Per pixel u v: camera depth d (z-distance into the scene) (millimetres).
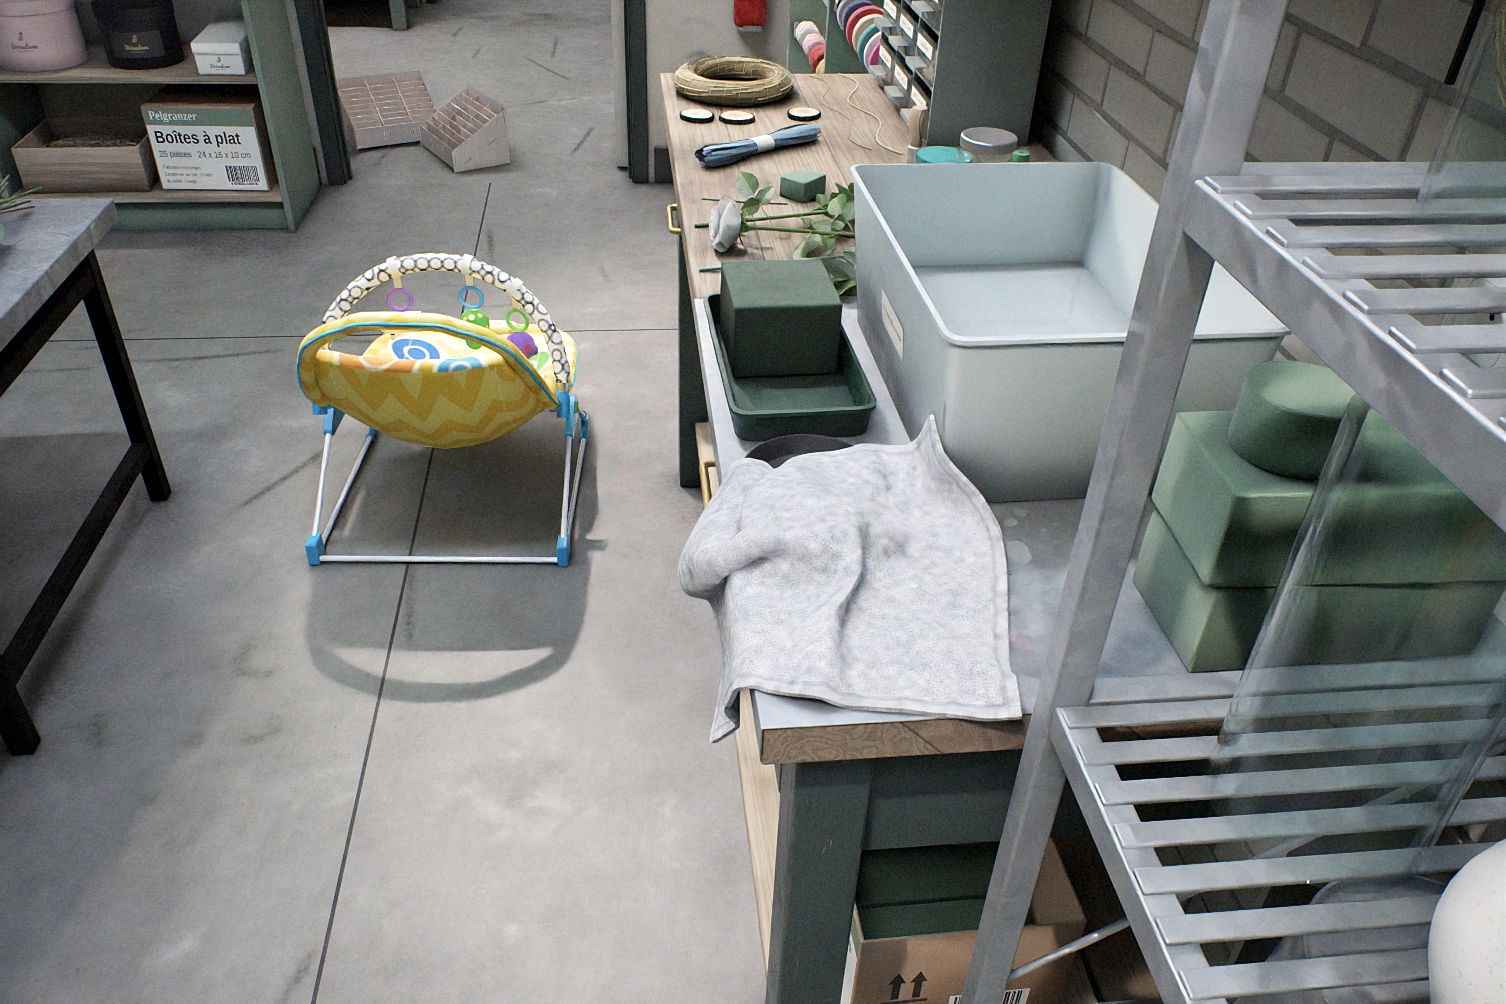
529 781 1862
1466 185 518
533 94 4947
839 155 1765
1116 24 1608
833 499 924
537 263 3516
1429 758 923
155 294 3252
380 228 3695
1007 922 853
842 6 2560
